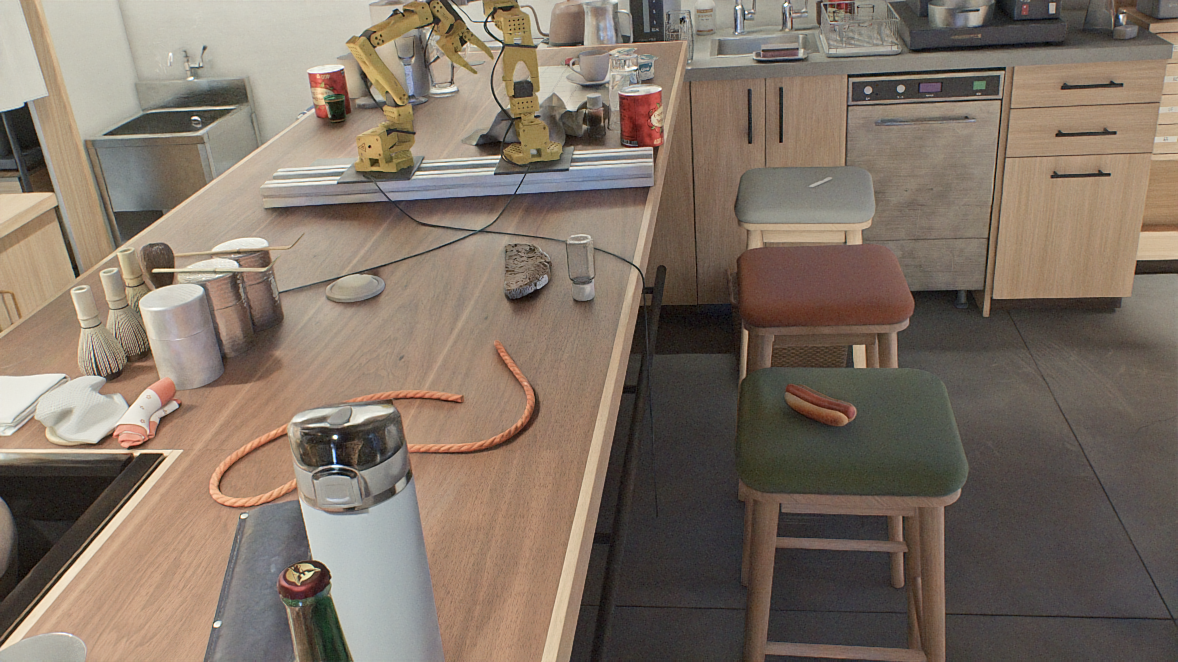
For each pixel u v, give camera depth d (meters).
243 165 2.253
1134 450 2.712
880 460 1.559
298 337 1.449
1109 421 2.843
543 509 1.043
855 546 1.952
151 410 1.248
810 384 1.772
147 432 1.224
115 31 3.925
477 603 0.924
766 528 1.636
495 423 1.200
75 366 1.419
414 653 0.779
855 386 1.755
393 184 1.940
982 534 2.455
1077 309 3.456
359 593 0.742
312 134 2.447
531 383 1.279
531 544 0.994
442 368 1.333
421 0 1.979
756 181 2.750
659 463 2.824
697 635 2.226
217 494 1.095
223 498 1.088
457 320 1.459
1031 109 3.136
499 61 3.042
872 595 2.296
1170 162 3.715
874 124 3.229
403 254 1.704
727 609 2.291
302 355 1.397
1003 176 3.240
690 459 2.831
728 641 2.203
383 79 1.927
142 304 1.300
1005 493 2.590
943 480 1.524
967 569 2.349
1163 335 3.253
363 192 1.957
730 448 2.864
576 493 1.063
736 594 2.332
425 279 1.602
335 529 0.720
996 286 3.388
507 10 2.037
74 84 3.679
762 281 2.170
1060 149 3.176
